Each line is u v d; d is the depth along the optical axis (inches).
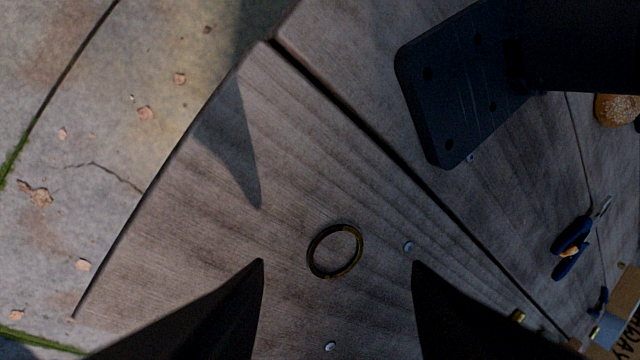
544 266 10.70
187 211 3.99
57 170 26.68
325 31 4.09
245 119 3.99
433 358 2.91
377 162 5.18
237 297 2.94
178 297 4.29
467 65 4.95
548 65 4.64
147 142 30.10
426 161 5.71
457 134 5.32
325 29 4.09
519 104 5.99
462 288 7.95
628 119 8.34
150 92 28.83
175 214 3.93
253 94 3.94
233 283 3.08
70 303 30.64
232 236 4.40
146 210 3.73
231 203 4.25
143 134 29.69
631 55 3.41
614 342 23.19
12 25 21.67
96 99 26.66
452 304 2.60
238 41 31.22
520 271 9.62
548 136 7.75
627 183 13.57
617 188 12.82
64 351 31.70
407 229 6.05
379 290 6.27
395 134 5.17
